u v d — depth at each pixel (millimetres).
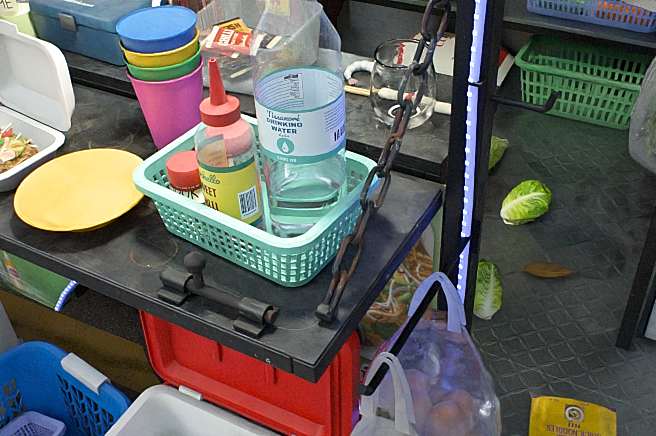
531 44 2045
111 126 1040
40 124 982
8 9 1218
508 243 1625
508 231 1656
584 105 1951
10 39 976
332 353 723
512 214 1646
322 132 711
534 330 1427
